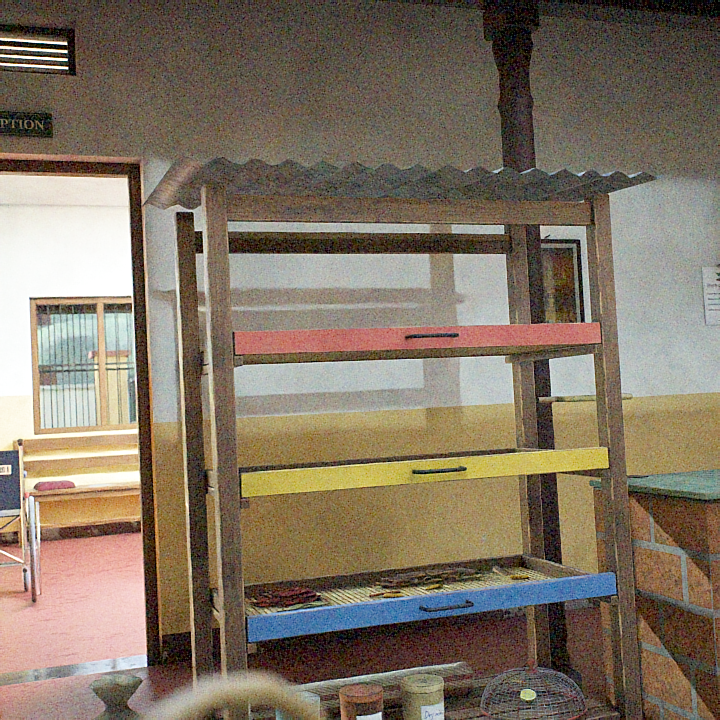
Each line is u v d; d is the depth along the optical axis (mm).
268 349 2171
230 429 2133
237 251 2636
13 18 3955
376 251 2766
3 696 3607
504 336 2364
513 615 4473
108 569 6452
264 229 4198
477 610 2299
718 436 4899
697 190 4946
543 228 4643
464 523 4421
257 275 4176
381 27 4432
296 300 4226
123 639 4423
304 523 4179
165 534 3987
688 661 2583
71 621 4869
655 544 2703
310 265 4256
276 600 2455
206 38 4164
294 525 4164
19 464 5460
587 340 2439
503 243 2899
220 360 2135
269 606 2451
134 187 4118
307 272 4249
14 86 3898
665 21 3350
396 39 4452
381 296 4355
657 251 4846
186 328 2565
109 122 4011
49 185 7646
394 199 2306
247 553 4092
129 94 4044
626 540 2441
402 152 4429
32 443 8103
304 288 4241
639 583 2777
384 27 4437
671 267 4867
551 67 4710
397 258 4391
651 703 2743
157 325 4026
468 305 4492
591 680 3435
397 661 3815
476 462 2320
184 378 2555
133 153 4035
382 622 2221
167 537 3989
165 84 4095
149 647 4031
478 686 2713
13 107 3892
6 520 8084
